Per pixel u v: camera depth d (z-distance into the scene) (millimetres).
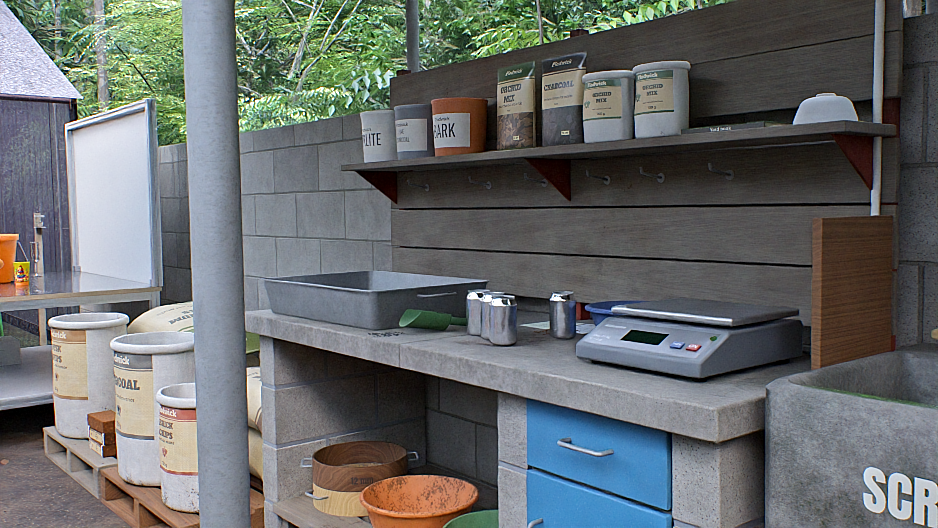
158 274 4606
